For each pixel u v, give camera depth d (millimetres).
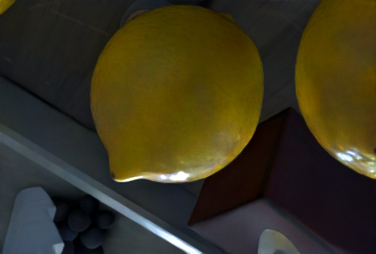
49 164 239
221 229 206
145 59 144
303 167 199
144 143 147
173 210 268
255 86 160
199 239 265
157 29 148
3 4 161
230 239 210
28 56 247
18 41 241
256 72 159
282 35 186
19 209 102
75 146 257
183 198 278
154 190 269
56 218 317
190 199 280
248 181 195
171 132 143
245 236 204
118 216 337
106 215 316
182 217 268
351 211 206
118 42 153
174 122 142
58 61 242
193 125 143
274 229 193
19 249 93
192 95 142
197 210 217
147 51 145
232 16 187
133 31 152
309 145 207
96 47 225
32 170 330
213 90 144
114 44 154
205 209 211
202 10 159
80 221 306
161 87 141
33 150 235
